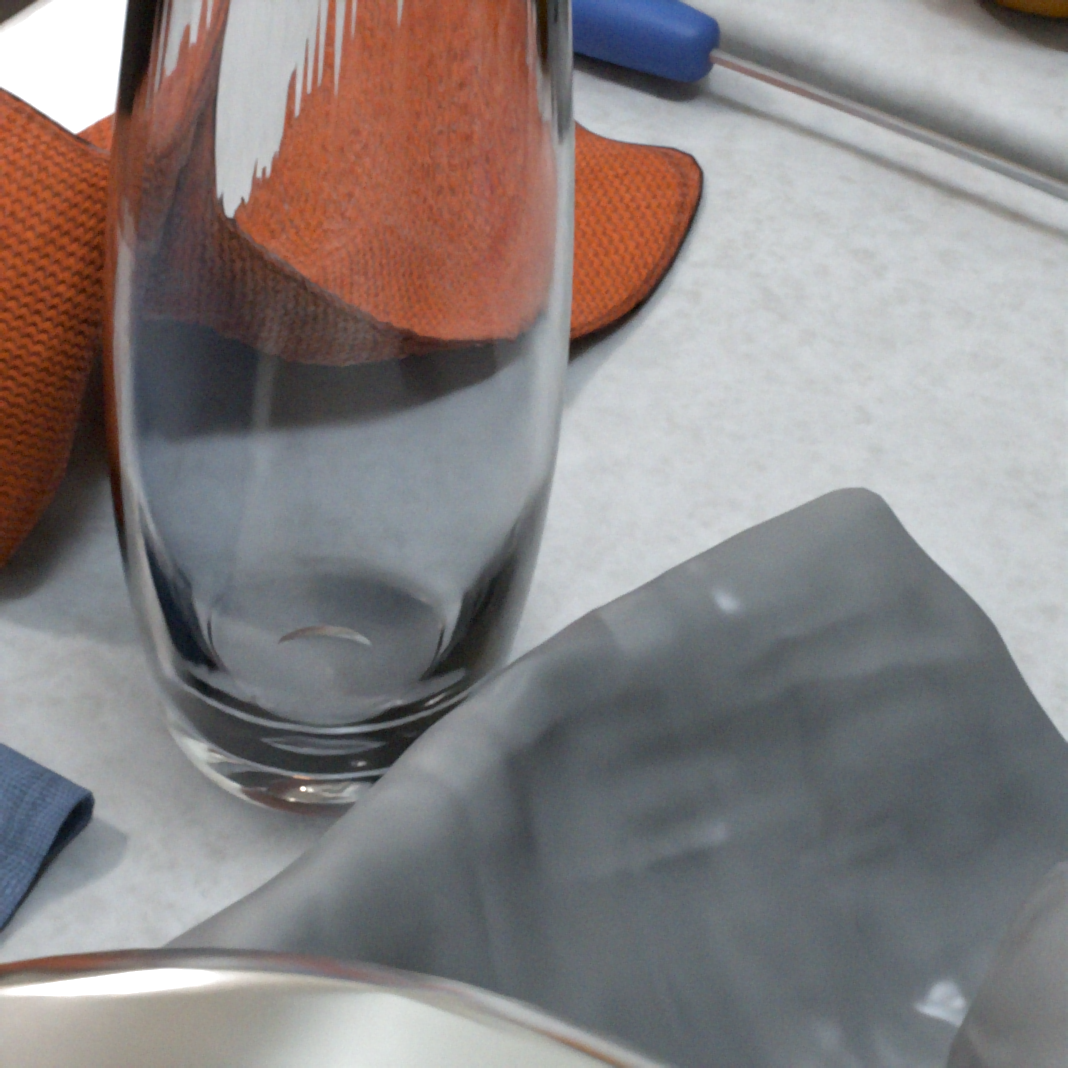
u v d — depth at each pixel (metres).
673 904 0.381
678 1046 0.370
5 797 0.401
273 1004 0.105
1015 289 0.536
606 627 0.380
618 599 0.388
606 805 0.378
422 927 0.335
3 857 0.397
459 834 0.343
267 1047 0.104
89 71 0.568
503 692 0.366
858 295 0.530
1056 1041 0.308
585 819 0.374
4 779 0.403
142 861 0.405
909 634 0.401
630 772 0.381
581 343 0.510
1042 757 0.412
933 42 0.607
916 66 0.598
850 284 0.532
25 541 0.456
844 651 0.395
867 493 0.411
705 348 0.513
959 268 0.540
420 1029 0.105
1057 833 0.411
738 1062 0.377
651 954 0.374
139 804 0.414
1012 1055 0.316
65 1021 0.104
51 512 0.462
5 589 0.447
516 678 0.368
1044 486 0.490
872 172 0.564
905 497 0.485
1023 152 0.588
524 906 0.355
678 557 0.467
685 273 0.530
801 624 0.393
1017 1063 0.314
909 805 0.398
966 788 0.402
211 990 0.106
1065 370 0.518
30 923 0.394
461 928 0.341
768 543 0.397
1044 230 0.553
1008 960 0.335
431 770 0.349
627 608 0.385
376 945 0.328
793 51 0.607
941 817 0.401
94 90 0.562
